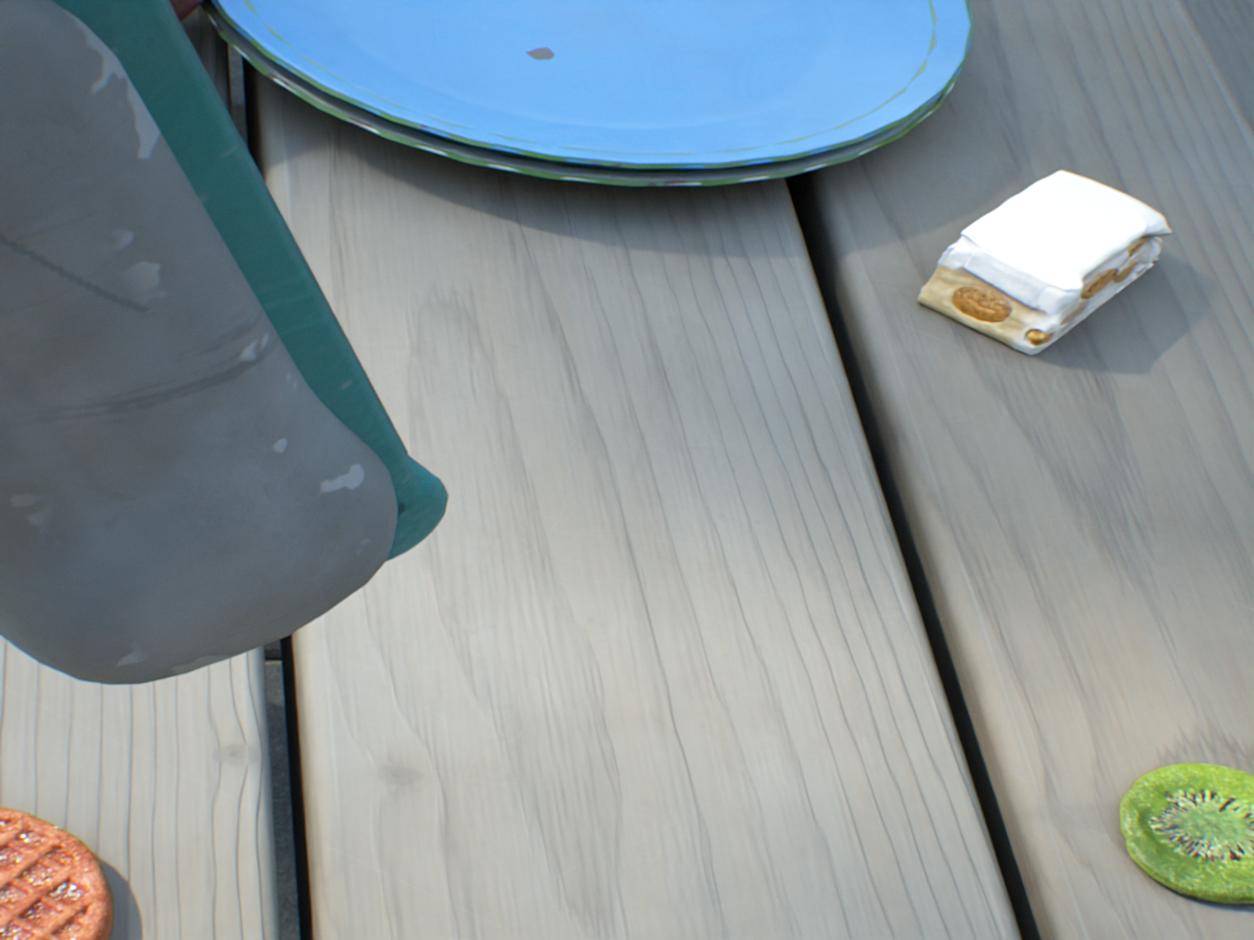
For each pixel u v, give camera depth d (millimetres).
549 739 574
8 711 557
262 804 550
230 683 572
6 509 68
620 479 641
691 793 569
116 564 71
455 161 728
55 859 522
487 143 693
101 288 61
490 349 670
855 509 646
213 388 67
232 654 79
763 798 571
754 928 544
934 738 593
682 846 558
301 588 76
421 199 713
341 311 672
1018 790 587
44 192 57
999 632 622
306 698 575
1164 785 588
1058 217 711
